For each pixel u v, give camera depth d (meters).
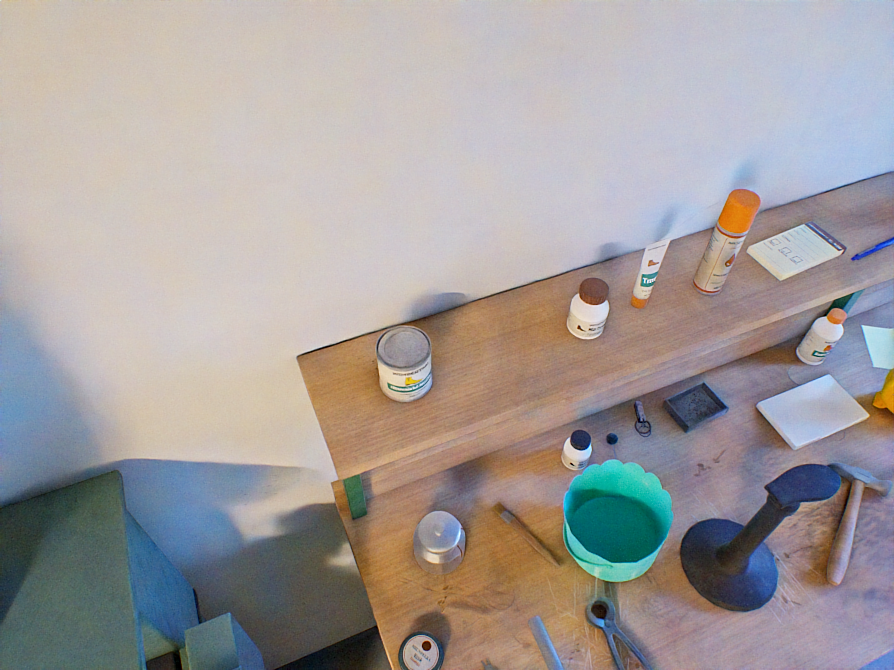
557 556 1.226
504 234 0.936
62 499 0.907
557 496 1.303
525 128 0.812
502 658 1.113
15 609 0.814
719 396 1.457
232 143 0.674
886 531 1.259
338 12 0.621
